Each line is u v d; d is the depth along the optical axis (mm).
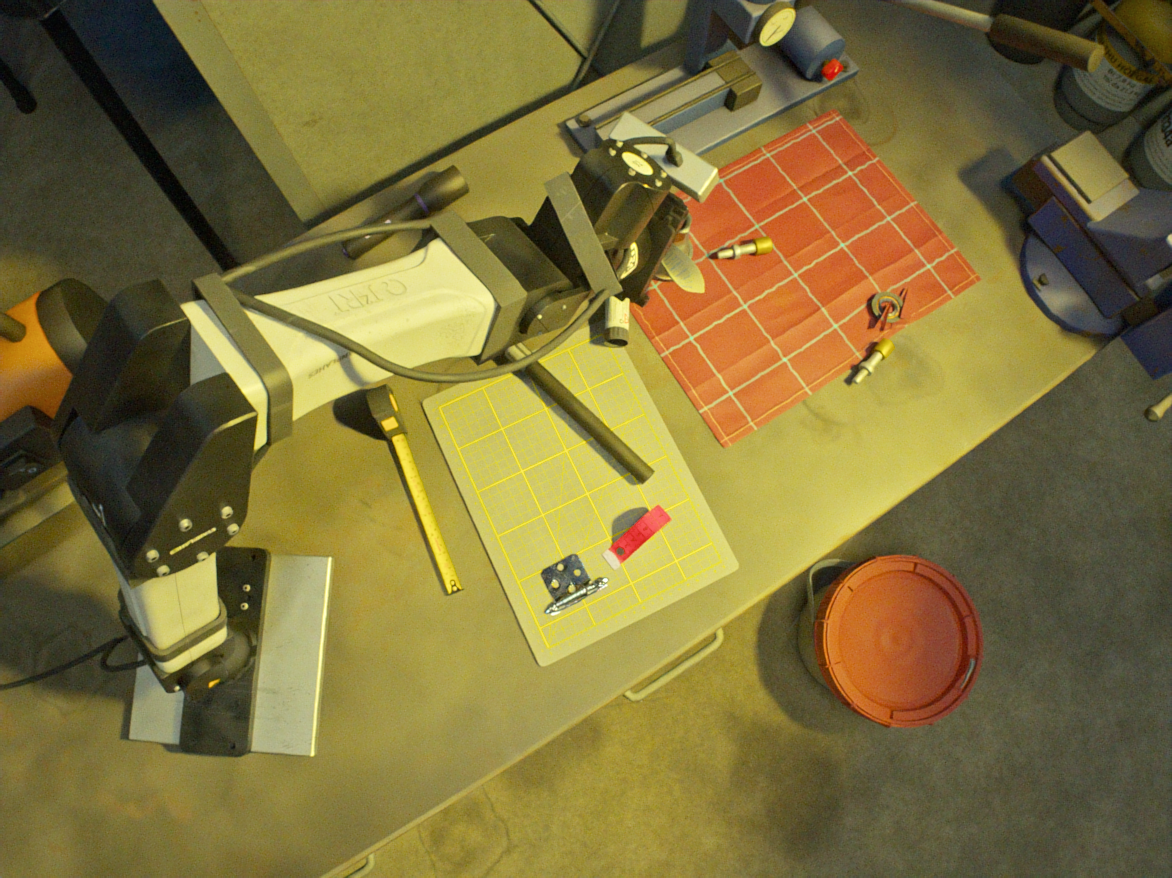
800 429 717
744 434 714
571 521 688
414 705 646
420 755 634
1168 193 656
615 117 756
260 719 628
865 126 816
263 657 643
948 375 734
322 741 636
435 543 680
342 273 760
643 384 725
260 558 657
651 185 450
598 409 718
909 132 815
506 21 761
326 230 774
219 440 286
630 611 666
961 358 739
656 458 705
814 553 684
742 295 754
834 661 1230
